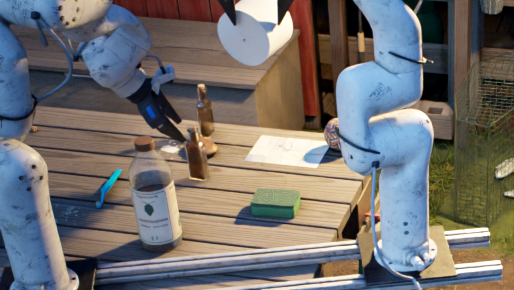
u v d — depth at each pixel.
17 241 1.945
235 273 2.166
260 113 3.790
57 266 2.011
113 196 2.410
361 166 1.945
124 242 2.259
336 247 2.187
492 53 4.243
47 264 1.989
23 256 1.964
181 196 2.409
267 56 2.353
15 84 1.809
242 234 2.282
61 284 2.033
